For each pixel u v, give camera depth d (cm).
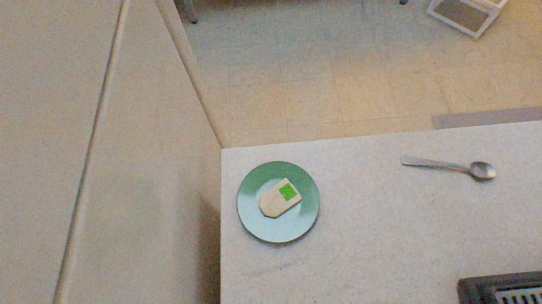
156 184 28.9
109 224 20.3
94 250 18.4
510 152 46.6
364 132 152.3
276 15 193.3
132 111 25.2
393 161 46.3
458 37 180.7
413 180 44.8
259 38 184.3
